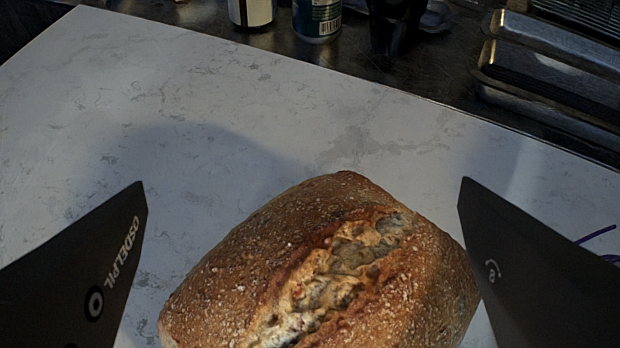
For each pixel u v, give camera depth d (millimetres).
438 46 636
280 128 482
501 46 579
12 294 74
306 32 609
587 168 453
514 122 542
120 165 449
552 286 83
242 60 554
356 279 261
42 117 494
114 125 484
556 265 83
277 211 309
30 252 88
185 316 276
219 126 483
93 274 97
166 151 461
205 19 674
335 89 521
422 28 636
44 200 420
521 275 95
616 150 508
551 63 560
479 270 114
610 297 66
